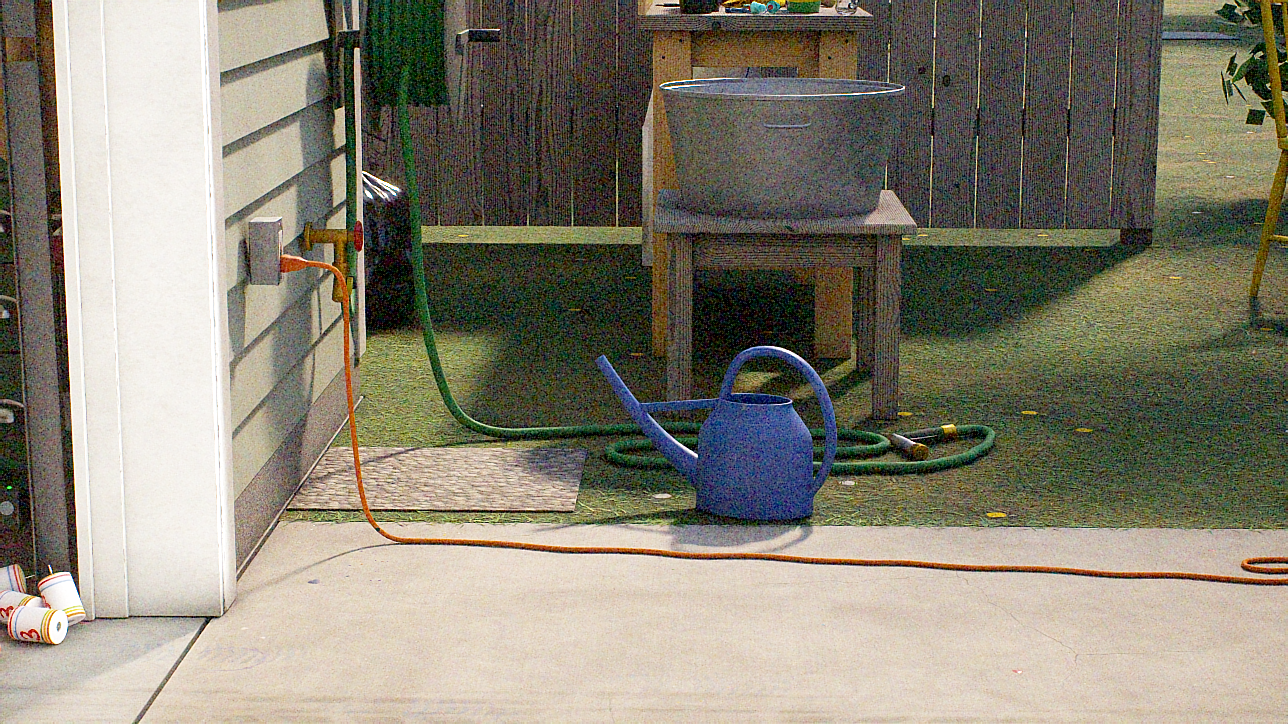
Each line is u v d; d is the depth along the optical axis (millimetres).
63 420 3532
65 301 3594
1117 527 4028
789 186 4863
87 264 3393
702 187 4950
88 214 3379
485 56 7470
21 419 4099
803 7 5520
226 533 3520
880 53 7436
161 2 3329
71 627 3456
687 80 5216
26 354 3519
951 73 7442
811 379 4045
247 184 3826
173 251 3398
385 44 4570
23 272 3495
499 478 4361
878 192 5019
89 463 3451
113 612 3494
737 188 4890
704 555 3830
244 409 3803
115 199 3386
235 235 3753
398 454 4555
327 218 4693
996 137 7478
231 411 3707
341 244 4369
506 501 4190
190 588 3497
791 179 4857
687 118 4919
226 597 3523
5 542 3925
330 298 4704
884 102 4902
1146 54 7415
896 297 4848
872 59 7440
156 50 3343
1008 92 7449
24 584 3552
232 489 3563
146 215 3389
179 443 3454
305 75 4396
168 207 3386
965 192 7514
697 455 4145
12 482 4191
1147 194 7500
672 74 5457
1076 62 7425
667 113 5016
